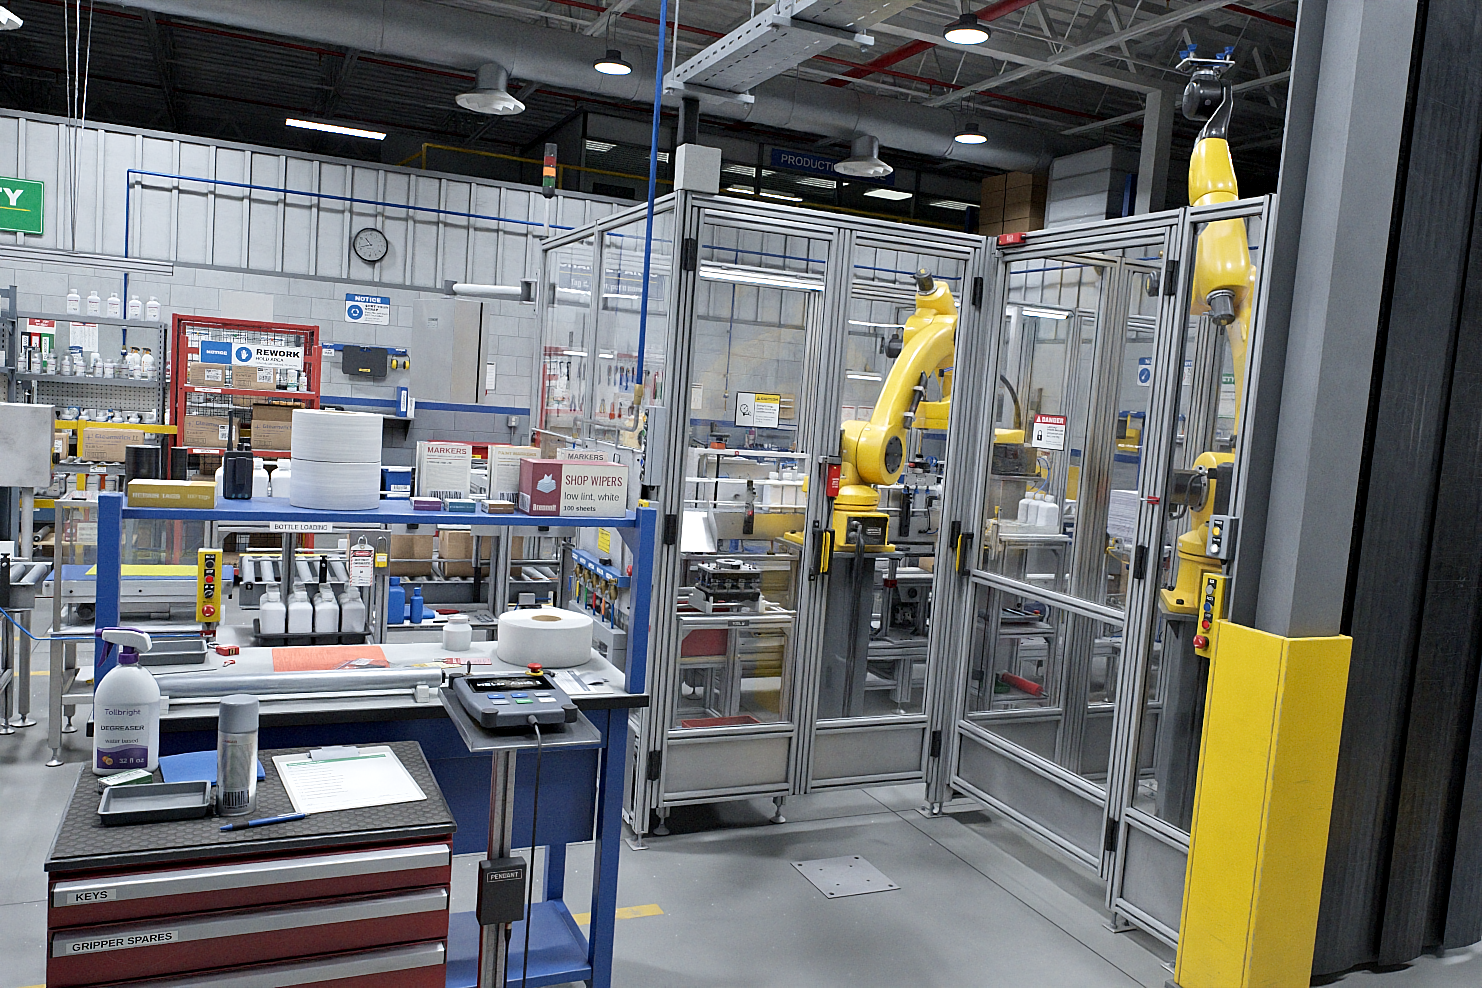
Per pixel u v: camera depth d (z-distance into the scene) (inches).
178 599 176.87
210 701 93.27
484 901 86.88
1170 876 133.86
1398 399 124.94
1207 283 164.77
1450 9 121.60
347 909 74.00
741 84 137.90
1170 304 135.52
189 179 400.17
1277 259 120.31
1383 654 128.67
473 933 113.26
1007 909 145.42
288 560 169.73
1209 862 123.96
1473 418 130.73
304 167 419.86
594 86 416.62
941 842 166.10
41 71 679.64
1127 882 140.15
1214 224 166.59
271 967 73.16
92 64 660.84
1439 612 131.96
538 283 213.81
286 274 420.34
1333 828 128.79
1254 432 121.78
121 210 397.05
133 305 320.45
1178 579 159.42
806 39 118.61
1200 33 458.08
